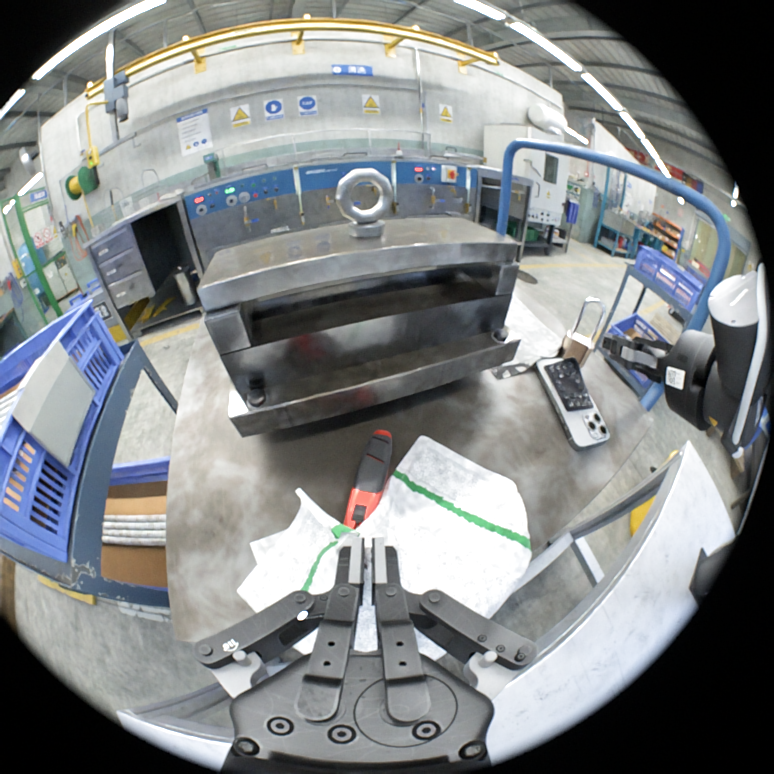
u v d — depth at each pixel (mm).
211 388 332
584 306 261
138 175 1441
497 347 256
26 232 1228
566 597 380
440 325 247
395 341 244
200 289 171
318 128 1719
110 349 354
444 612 66
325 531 158
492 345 257
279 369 228
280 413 227
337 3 1399
